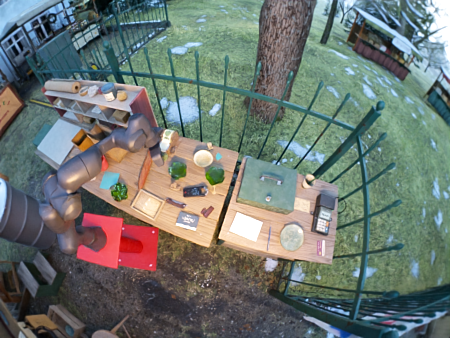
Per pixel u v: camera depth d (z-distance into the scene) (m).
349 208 1.669
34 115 2.868
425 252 0.984
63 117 1.443
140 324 1.155
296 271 1.388
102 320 1.128
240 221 0.857
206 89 2.795
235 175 2.003
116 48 4.094
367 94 2.887
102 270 1.441
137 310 1.238
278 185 0.864
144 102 0.987
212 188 1.032
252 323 1.151
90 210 1.793
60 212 0.478
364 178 0.728
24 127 2.694
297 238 0.782
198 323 1.183
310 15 1.183
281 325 1.098
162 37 4.186
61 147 1.217
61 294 1.208
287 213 0.840
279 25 1.330
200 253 1.570
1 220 0.862
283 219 0.854
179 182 1.058
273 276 1.395
